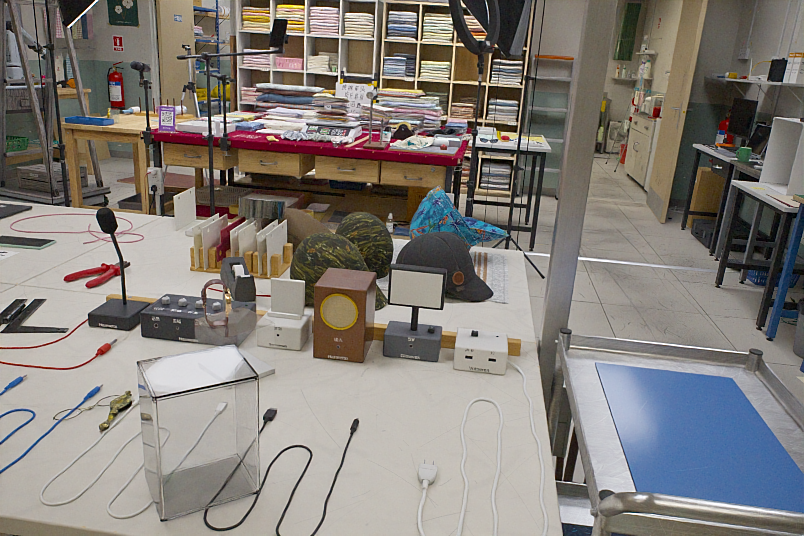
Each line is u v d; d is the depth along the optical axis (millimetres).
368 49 6618
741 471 901
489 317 1493
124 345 1243
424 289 1235
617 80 10400
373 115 4898
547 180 6793
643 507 684
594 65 1171
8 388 1061
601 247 4996
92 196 5015
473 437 1017
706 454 936
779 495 855
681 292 4096
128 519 796
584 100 1191
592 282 4174
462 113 6387
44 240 1805
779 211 3454
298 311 1302
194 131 4146
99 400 1042
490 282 1716
